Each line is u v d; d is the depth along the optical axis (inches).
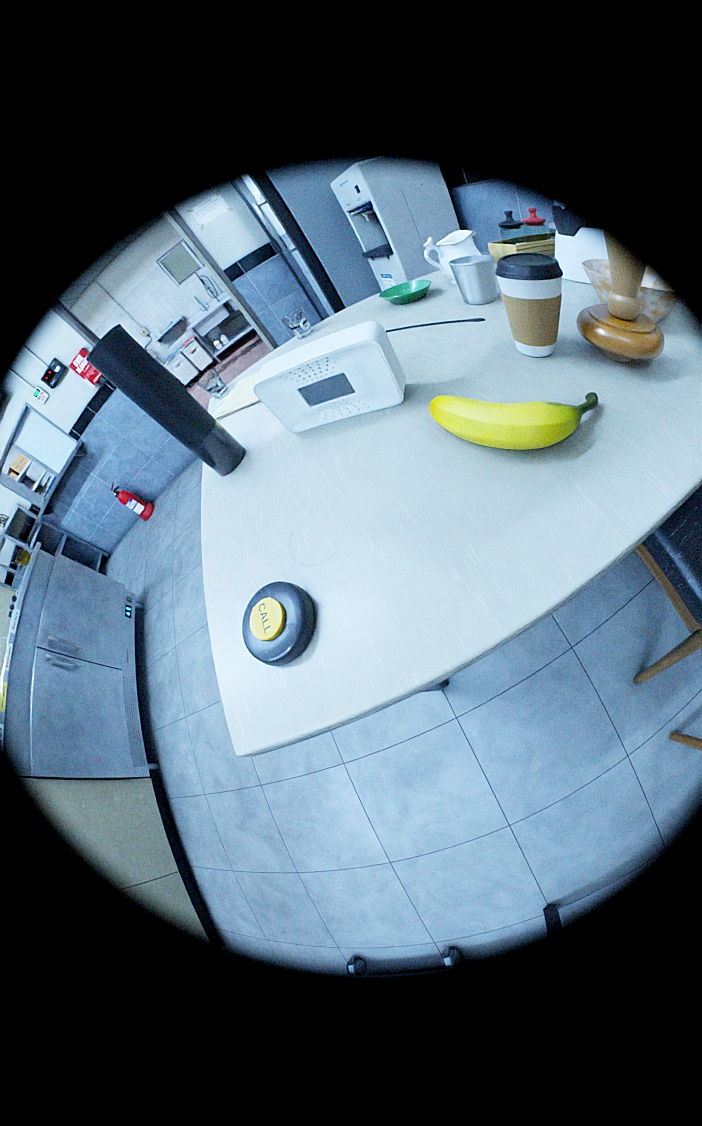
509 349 9.74
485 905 17.81
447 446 8.80
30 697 25.05
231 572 10.37
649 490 5.63
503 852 20.88
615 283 4.82
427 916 19.14
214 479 13.88
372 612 7.62
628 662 24.27
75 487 66.19
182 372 135.96
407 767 29.88
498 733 27.79
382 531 8.47
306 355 8.71
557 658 28.38
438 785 27.63
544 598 6.06
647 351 5.63
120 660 47.74
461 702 30.91
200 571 58.67
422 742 30.59
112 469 70.74
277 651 7.62
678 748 17.06
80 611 42.86
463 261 11.00
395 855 24.94
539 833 20.44
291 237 29.64
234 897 26.59
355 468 9.90
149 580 68.50
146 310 102.90
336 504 9.56
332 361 8.72
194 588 57.43
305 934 21.01
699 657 19.62
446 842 23.90
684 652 14.29
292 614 7.86
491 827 23.00
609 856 15.15
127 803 30.45
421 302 14.81
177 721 45.82
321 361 8.68
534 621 6.11
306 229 29.04
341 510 9.37
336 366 8.92
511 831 21.87
